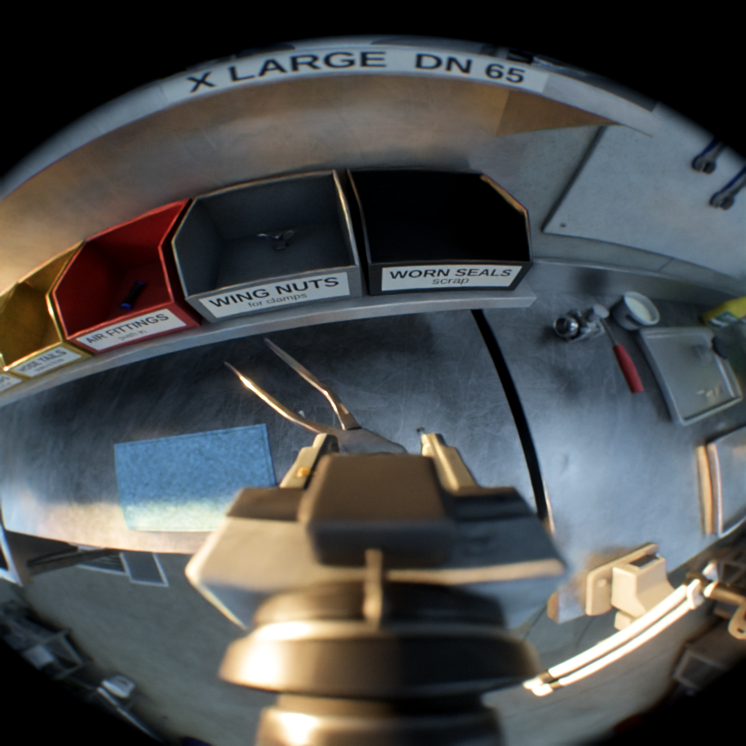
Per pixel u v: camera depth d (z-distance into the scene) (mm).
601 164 164
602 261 401
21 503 337
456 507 87
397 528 54
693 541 352
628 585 287
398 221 262
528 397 427
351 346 444
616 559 353
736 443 408
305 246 248
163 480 375
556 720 659
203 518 363
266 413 413
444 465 133
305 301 224
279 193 201
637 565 302
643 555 325
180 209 183
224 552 62
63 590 924
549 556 60
